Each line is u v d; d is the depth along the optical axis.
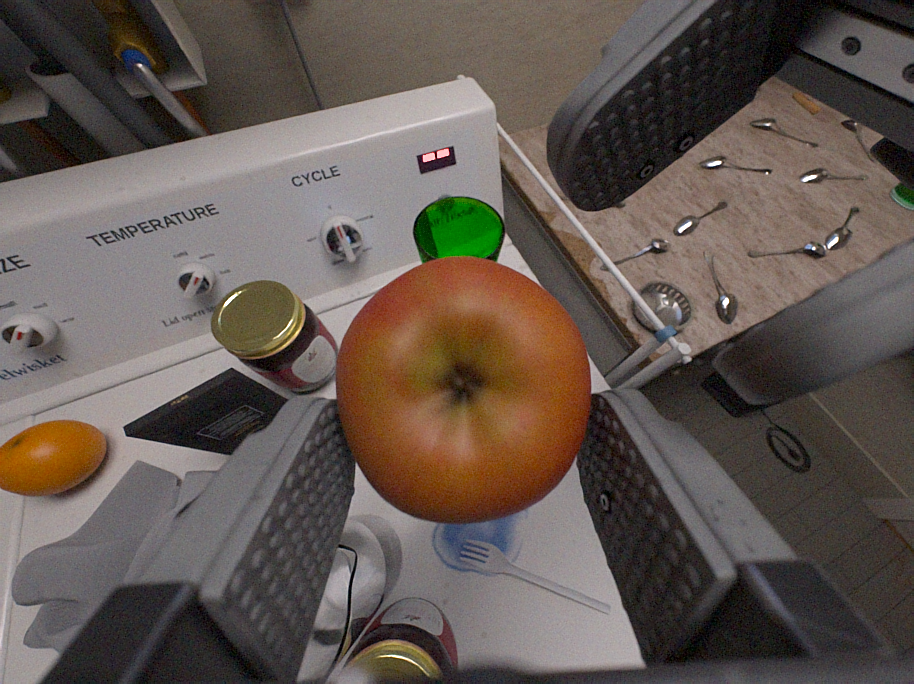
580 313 0.595
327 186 0.383
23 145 0.402
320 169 0.370
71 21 0.341
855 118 0.080
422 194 0.431
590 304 0.556
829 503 1.184
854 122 0.703
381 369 0.068
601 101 0.071
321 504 0.076
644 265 0.536
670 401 1.342
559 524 0.335
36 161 0.418
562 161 0.081
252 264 0.399
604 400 0.082
